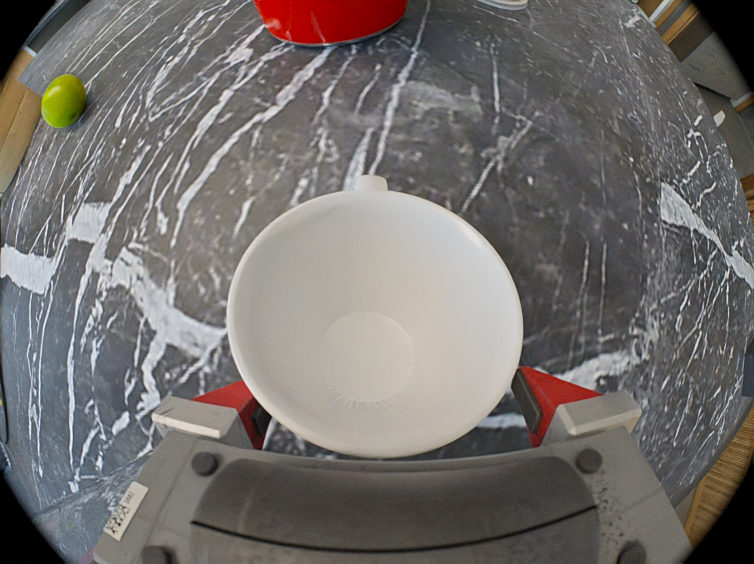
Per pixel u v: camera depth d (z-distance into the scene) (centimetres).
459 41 19.9
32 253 18.9
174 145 19.3
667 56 20.8
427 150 18.8
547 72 19.6
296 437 17.1
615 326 17.4
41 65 24.2
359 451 7.6
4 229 19.6
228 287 18.1
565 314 17.6
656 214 18.2
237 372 17.6
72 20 25.8
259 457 5.3
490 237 18.2
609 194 18.4
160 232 18.6
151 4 22.6
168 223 18.7
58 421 17.0
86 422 17.1
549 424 7.2
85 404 17.3
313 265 13.9
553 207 18.4
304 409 8.8
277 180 18.8
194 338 17.8
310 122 19.2
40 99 21.1
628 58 20.2
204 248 18.4
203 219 18.6
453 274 13.6
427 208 13.3
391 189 18.6
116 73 20.9
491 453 16.8
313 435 7.7
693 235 18.0
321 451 17.0
